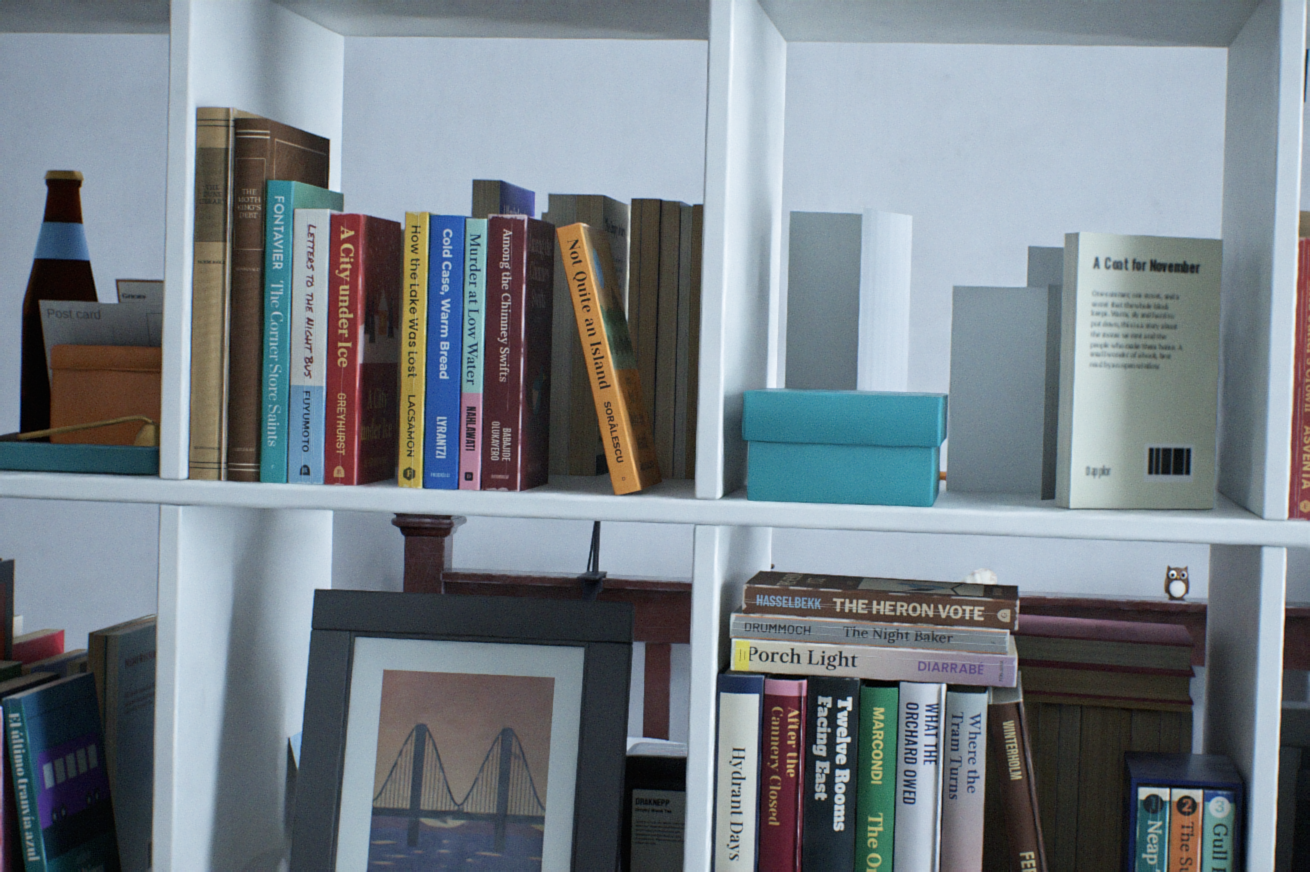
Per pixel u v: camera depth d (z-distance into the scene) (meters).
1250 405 1.659
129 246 4.854
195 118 1.659
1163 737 1.817
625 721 1.696
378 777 1.716
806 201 4.678
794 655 1.618
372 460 1.693
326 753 1.715
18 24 2.005
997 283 4.636
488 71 4.750
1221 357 1.894
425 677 1.727
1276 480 1.563
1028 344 1.800
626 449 1.625
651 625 4.574
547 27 1.934
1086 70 4.602
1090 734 1.823
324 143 1.790
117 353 1.855
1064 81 4.608
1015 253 4.630
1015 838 1.601
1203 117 4.577
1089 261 1.615
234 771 1.794
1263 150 1.628
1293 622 4.422
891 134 4.653
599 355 1.625
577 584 4.534
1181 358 1.642
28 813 1.687
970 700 1.601
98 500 1.665
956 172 4.640
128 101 4.845
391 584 4.807
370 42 4.778
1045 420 1.713
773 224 1.916
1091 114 4.604
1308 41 1.881
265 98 1.813
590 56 4.723
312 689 1.726
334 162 2.004
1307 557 4.578
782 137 1.967
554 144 4.738
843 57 4.660
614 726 1.695
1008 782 1.600
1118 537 1.577
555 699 1.713
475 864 1.696
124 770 1.928
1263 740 1.570
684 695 4.739
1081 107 4.606
